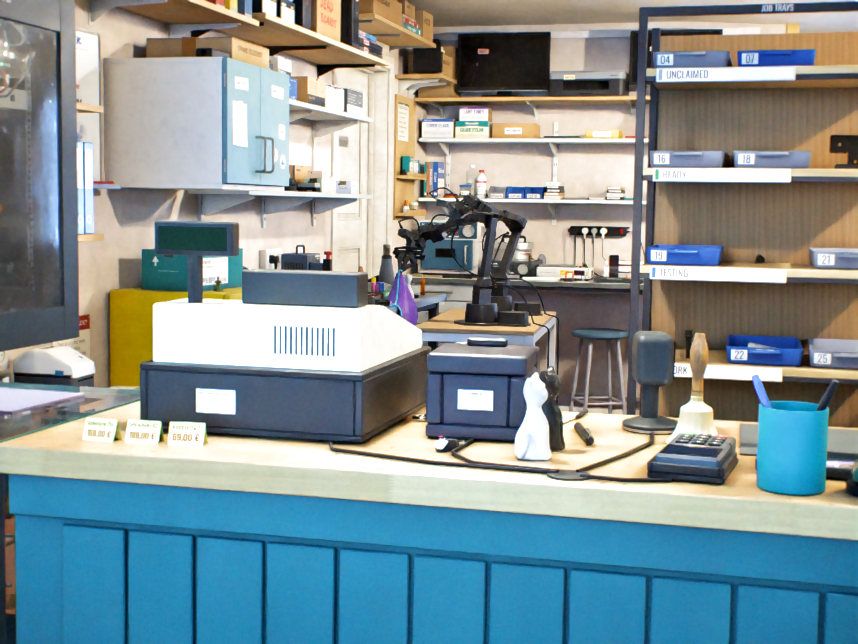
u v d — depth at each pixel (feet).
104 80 12.928
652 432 6.062
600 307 24.599
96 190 12.877
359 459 5.403
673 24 23.788
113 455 5.473
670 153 9.776
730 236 10.696
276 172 13.939
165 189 14.348
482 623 5.182
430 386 5.870
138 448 5.571
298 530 5.331
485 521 5.118
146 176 12.902
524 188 24.114
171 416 5.949
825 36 10.368
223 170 12.684
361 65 18.819
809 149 10.475
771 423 4.875
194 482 5.385
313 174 17.417
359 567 5.300
